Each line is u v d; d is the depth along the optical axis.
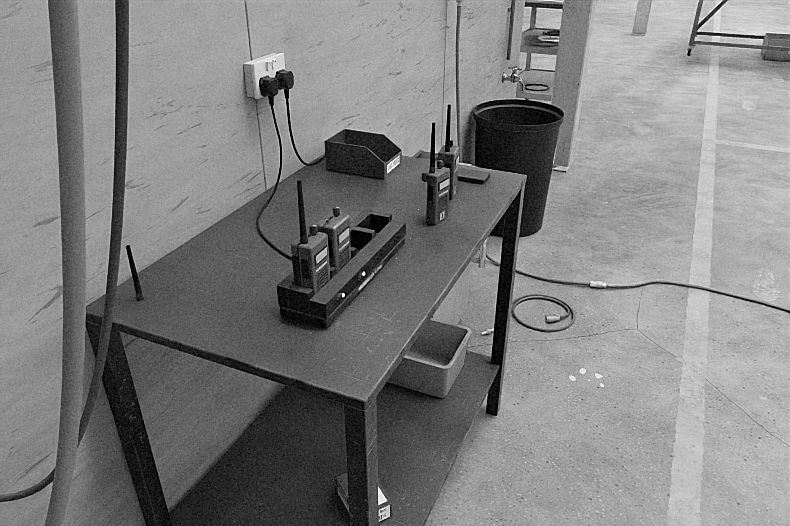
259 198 1.454
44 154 0.954
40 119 0.936
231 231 1.311
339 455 1.544
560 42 3.389
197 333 1.005
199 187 1.292
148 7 1.076
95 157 1.041
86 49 0.983
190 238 1.299
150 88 1.118
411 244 1.261
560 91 3.508
